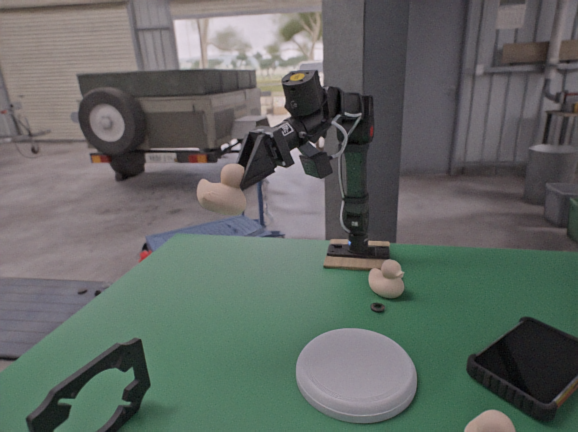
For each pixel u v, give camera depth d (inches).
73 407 26.96
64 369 30.55
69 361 31.39
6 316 88.89
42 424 20.50
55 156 288.05
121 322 36.11
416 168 196.23
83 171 236.14
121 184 203.03
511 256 45.47
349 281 41.45
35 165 258.85
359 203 42.62
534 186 147.24
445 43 175.24
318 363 28.45
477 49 175.23
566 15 165.14
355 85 75.79
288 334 33.41
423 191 170.65
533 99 177.74
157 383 28.69
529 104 178.69
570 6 163.98
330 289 40.07
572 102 161.55
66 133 350.01
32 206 172.34
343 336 31.23
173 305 38.43
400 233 127.83
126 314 37.30
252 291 40.30
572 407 25.40
